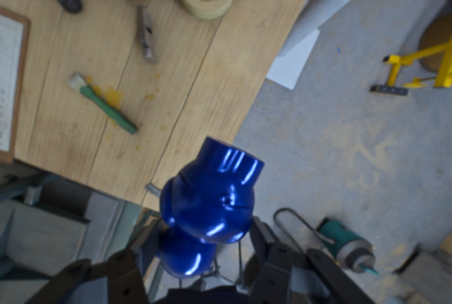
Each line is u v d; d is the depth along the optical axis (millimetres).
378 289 1856
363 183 1456
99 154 321
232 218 88
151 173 340
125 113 306
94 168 328
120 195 347
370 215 1558
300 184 1405
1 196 274
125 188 344
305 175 1386
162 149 329
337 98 1237
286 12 284
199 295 58
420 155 1430
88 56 277
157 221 113
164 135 322
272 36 292
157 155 332
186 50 287
